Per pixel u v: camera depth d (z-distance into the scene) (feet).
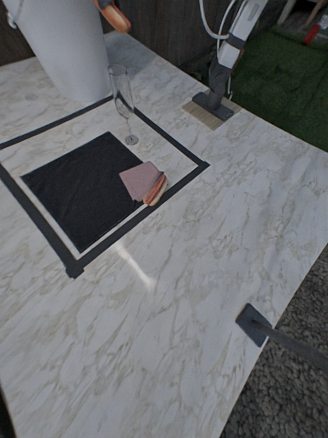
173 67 2.711
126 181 1.740
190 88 2.502
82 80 2.048
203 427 1.042
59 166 1.806
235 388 1.112
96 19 1.830
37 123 2.065
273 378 3.319
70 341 1.176
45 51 1.822
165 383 1.104
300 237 1.556
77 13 1.654
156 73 2.629
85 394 1.078
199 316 1.256
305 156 1.984
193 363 1.147
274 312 1.292
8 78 2.378
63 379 1.102
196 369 1.136
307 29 9.374
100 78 2.142
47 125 2.058
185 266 1.402
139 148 1.972
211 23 6.528
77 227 1.517
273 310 1.297
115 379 1.105
